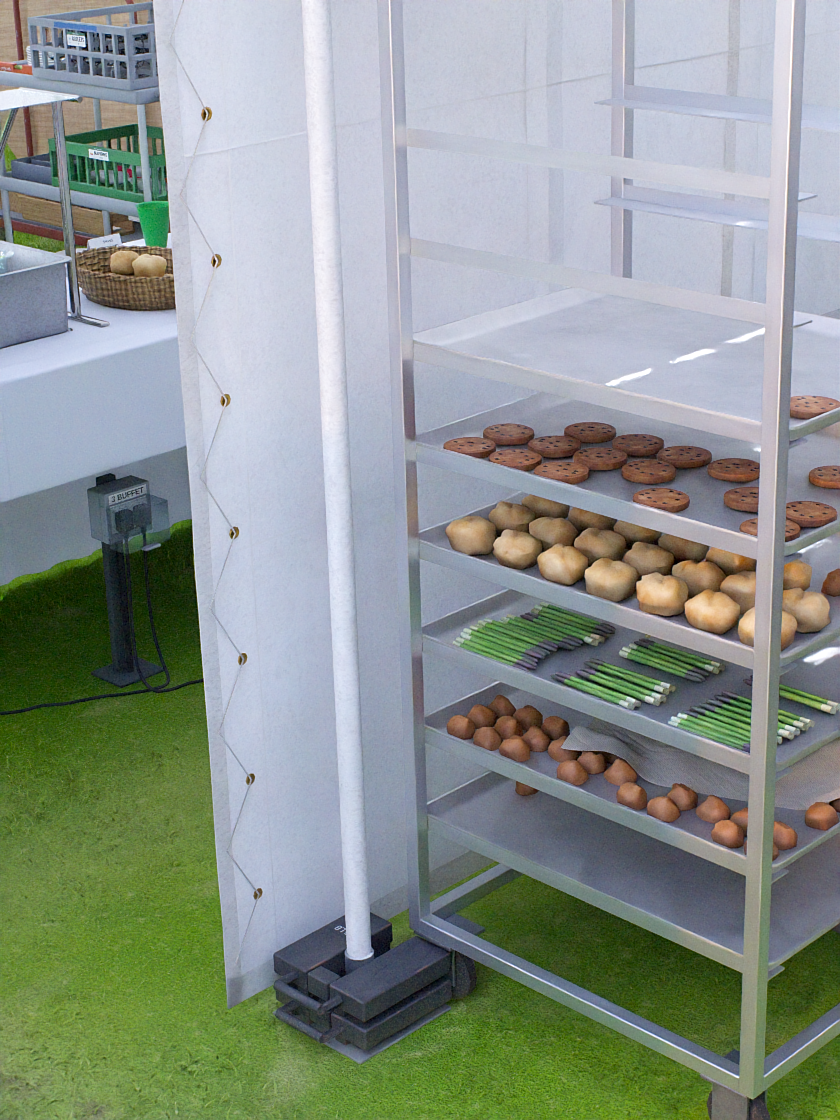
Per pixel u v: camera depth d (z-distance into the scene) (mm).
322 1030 3181
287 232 2908
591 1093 3021
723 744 2681
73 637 4652
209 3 2710
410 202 3071
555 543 2967
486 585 3415
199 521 2917
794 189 2347
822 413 2562
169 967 3369
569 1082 3048
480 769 3524
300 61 2854
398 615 3281
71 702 4318
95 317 4299
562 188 3311
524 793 3248
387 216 2809
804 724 2750
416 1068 3091
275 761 3150
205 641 2983
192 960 3386
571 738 3025
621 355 2864
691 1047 2866
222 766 3068
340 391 2844
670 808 2844
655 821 2806
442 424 3240
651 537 2969
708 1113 2907
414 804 3130
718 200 3007
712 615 2683
